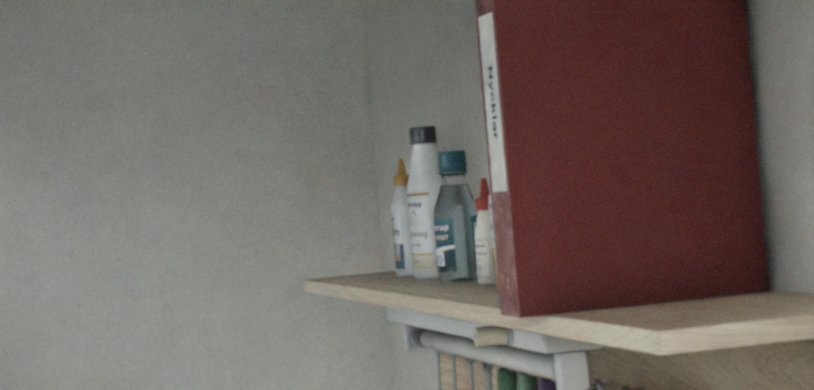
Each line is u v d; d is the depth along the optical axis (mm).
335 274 3263
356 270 3273
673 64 1711
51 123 3141
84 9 3161
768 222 1748
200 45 3211
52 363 3131
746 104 1729
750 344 1437
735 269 1722
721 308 1583
